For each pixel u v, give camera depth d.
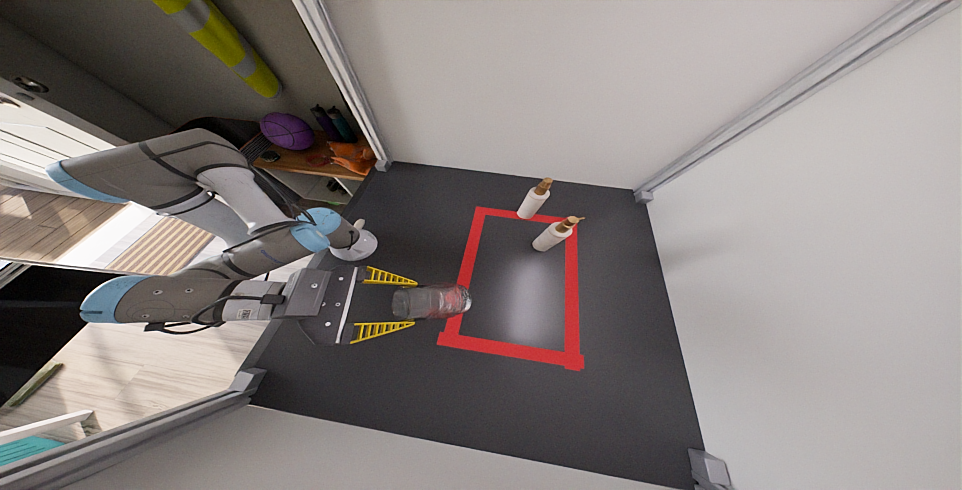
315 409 0.459
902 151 0.305
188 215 0.343
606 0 0.355
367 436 0.420
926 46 0.306
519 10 0.383
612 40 0.403
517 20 0.396
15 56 0.985
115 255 1.337
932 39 0.303
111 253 1.343
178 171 0.299
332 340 0.280
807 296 0.358
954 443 0.234
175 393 0.998
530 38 0.418
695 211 0.582
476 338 0.534
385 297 0.581
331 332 0.283
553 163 0.733
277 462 0.327
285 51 0.895
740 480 0.382
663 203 0.693
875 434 0.276
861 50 0.343
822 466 0.307
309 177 1.521
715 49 0.393
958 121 0.272
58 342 0.625
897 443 0.262
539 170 0.777
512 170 0.799
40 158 0.942
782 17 0.344
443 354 0.516
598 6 0.363
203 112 1.321
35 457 0.242
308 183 1.525
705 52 0.399
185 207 0.333
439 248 0.659
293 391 0.474
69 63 1.107
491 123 0.617
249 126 1.326
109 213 1.493
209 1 0.737
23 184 1.467
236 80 1.066
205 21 0.734
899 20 0.310
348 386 0.481
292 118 1.059
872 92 0.343
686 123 0.531
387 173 0.815
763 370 0.387
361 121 0.642
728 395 0.425
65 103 1.122
